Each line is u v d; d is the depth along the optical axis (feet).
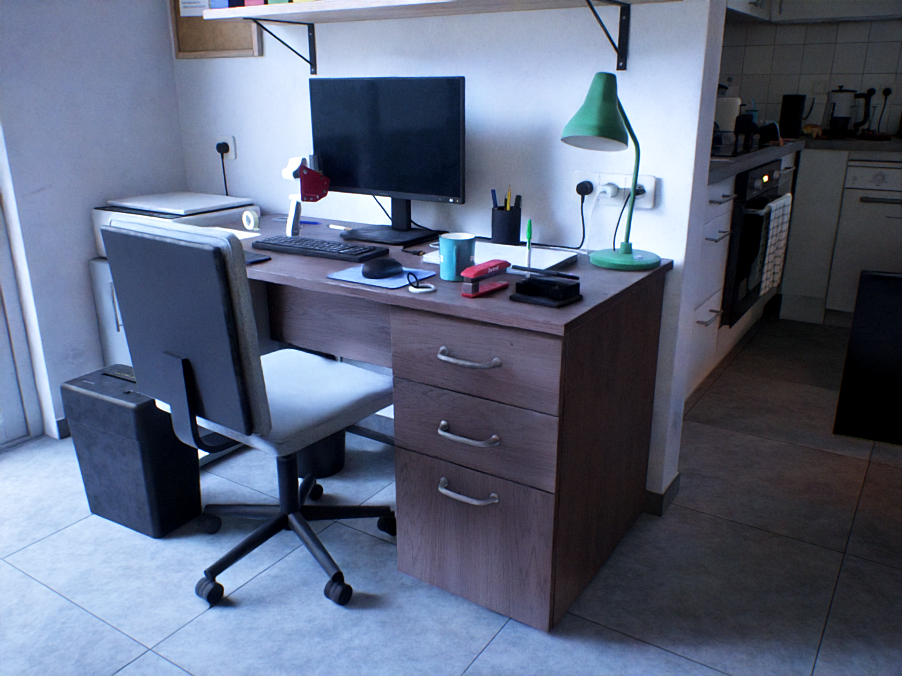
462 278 5.544
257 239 7.120
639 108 6.151
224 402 5.065
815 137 11.821
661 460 6.880
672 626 5.596
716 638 5.473
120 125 8.577
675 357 6.554
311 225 7.830
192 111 9.048
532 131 6.718
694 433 8.700
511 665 5.224
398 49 7.250
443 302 5.030
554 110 6.553
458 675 5.137
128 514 6.763
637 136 6.220
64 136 8.062
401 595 5.947
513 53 6.620
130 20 8.461
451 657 5.299
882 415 8.034
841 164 11.678
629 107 6.193
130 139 8.710
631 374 5.934
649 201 6.267
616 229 6.168
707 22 5.702
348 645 5.416
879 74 12.677
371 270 5.565
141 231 5.112
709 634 5.513
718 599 5.889
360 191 7.204
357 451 8.295
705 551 6.496
